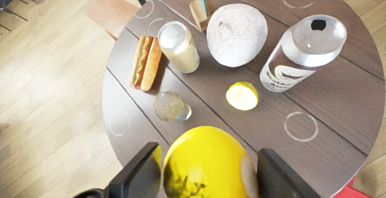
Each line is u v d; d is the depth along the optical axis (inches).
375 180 39.20
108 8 37.32
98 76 71.99
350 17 11.95
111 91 16.50
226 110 12.85
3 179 73.23
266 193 2.78
